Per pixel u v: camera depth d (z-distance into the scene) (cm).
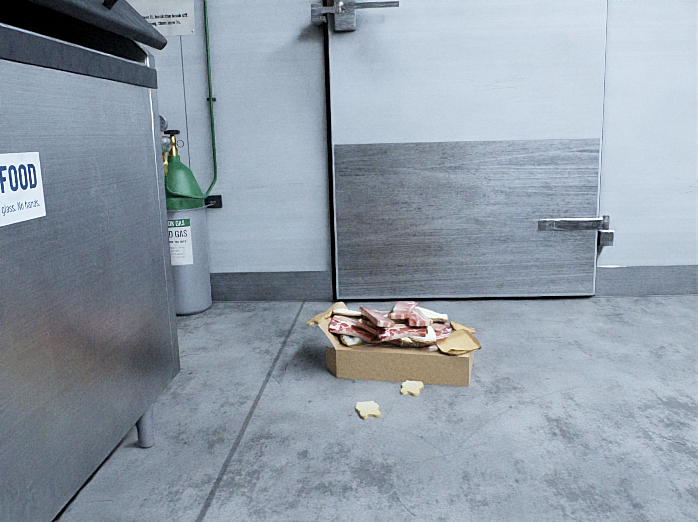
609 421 139.5
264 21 232.3
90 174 96.0
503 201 234.7
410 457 126.9
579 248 236.7
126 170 109.7
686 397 150.4
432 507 109.4
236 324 222.2
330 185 242.7
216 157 243.4
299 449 131.5
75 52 90.9
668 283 243.6
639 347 186.4
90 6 89.9
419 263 241.2
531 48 223.3
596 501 109.3
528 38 222.7
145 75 118.2
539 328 207.8
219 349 196.1
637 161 235.2
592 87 224.9
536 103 227.1
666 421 138.4
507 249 238.3
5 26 74.0
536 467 121.4
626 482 114.8
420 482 117.6
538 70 224.7
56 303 85.4
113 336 103.3
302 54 234.0
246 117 239.7
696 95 229.2
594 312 224.0
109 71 102.4
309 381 168.4
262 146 241.6
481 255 239.3
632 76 229.2
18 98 76.8
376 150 233.4
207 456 129.5
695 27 224.5
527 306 234.4
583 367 172.2
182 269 230.3
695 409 143.7
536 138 229.6
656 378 162.7
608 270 243.9
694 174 235.0
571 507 107.8
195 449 132.5
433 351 164.3
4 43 73.3
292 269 250.8
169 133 227.2
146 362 117.4
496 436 134.6
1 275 72.9
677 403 147.3
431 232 238.5
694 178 235.3
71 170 90.1
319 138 239.9
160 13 233.5
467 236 238.1
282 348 195.5
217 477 121.2
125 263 108.7
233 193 245.9
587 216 234.1
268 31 232.9
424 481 117.9
